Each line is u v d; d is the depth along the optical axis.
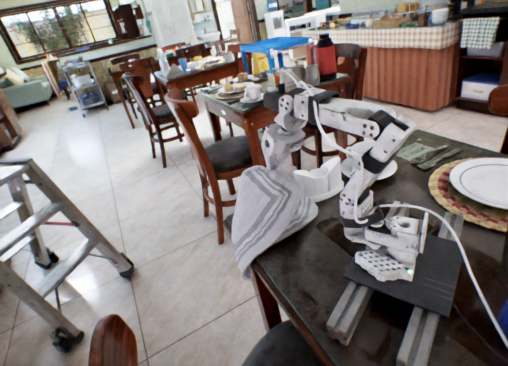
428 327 0.394
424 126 2.734
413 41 2.812
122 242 2.044
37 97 7.127
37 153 4.128
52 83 7.950
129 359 0.434
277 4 7.257
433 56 2.716
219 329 1.358
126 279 1.734
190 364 1.242
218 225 1.800
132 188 2.708
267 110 1.535
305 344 0.733
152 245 1.960
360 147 0.803
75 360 1.349
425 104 2.983
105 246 1.640
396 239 0.451
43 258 1.880
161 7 5.694
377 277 0.462
